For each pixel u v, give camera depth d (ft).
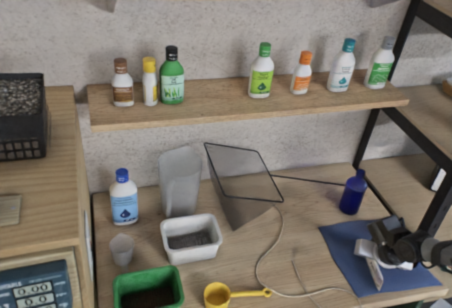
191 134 4.703
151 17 3.823
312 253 4.428
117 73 3.611
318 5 4.206
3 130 2.934
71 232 2.686
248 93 4.138
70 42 3.768
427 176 5.584
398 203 5.139
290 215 4.810
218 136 4.824
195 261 4.199
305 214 4.845
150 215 4.619
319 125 5.155
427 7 4.269
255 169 5.300
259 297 3.978
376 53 4.304
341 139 5.403
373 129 5.453
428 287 4.266
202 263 4.203
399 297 4.142
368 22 4.483
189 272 4.112
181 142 4.730
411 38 4.763
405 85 5.153
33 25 3.615
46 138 3.302
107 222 4.496
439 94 5.051
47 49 3.754
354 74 4.686
